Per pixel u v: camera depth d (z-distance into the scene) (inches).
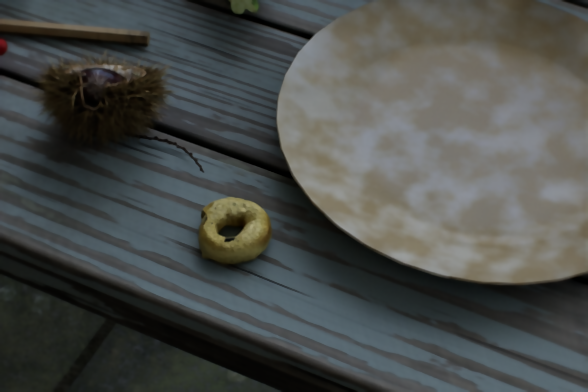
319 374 20.33
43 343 53.37
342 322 20.80
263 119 24.09
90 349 53.32
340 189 22.31
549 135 23.76
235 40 25.68
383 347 20.46
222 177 23.01
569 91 24.60
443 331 20.71
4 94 24.44
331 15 26.32
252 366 23.12
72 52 25.34
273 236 22.06
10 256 22.23
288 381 22.93
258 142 23.66
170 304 21.02
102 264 21.53
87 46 25.47
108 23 25.99
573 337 20.67
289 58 25.33
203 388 51.98
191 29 25.90
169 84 24.72
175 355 53.10
